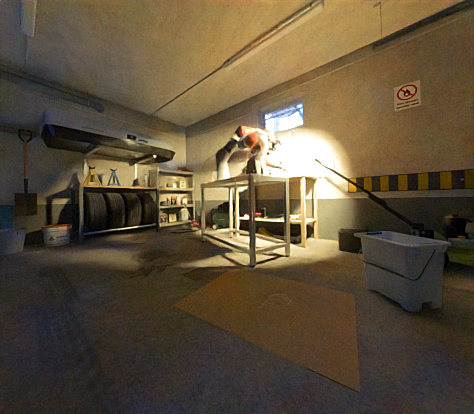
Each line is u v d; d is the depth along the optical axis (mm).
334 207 2289
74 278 1322
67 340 732
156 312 903
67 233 2396
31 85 2327
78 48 2032
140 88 2782
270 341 701
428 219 1763
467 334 721
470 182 1584
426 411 468
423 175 1768
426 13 1719
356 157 2135
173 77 2547
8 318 880
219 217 3148
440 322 792
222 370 591
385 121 1964
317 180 2417
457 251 1316
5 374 592
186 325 805
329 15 1719
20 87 2344
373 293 1037
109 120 3114
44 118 1986
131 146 2653
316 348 665
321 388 529
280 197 2762
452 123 1660
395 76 1908
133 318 860
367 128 2066
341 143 2233
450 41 1664
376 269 1019
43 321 852
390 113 1937
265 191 2930
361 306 917
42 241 2470
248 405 490
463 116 1619
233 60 2180
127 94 2933
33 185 2416
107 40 1938
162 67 2350
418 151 1803
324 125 2356
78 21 1728
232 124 3370
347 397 504
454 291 1041
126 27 1797
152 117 3708
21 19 1634
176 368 601
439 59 1708
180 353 660
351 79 2160
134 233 3072
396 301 924
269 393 519
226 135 3470
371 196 1590
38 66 2289
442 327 762
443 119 1695
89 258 1778
